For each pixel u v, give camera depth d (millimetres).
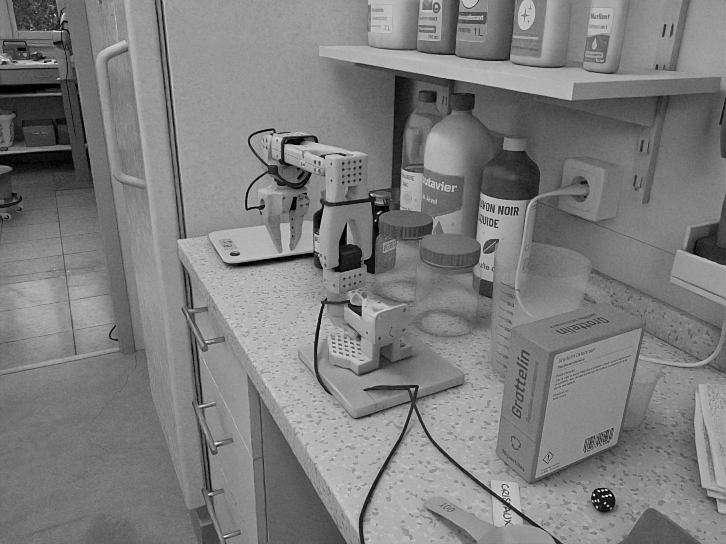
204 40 1139
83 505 1749
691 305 846
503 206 932
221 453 1280
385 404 710
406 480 607
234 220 1291
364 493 589
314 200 1357
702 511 576
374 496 586
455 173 1010
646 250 898
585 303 987
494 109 1155
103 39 1506
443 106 1278
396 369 766
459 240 877
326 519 1131
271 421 995
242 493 1137
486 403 729
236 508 1222
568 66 839
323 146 816
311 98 1271
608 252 963
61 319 2782
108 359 2474
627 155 902
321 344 820
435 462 632
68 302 2942
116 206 2303
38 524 1682
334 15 1230
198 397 1420
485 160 1020
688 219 829
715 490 575
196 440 1445
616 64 736
